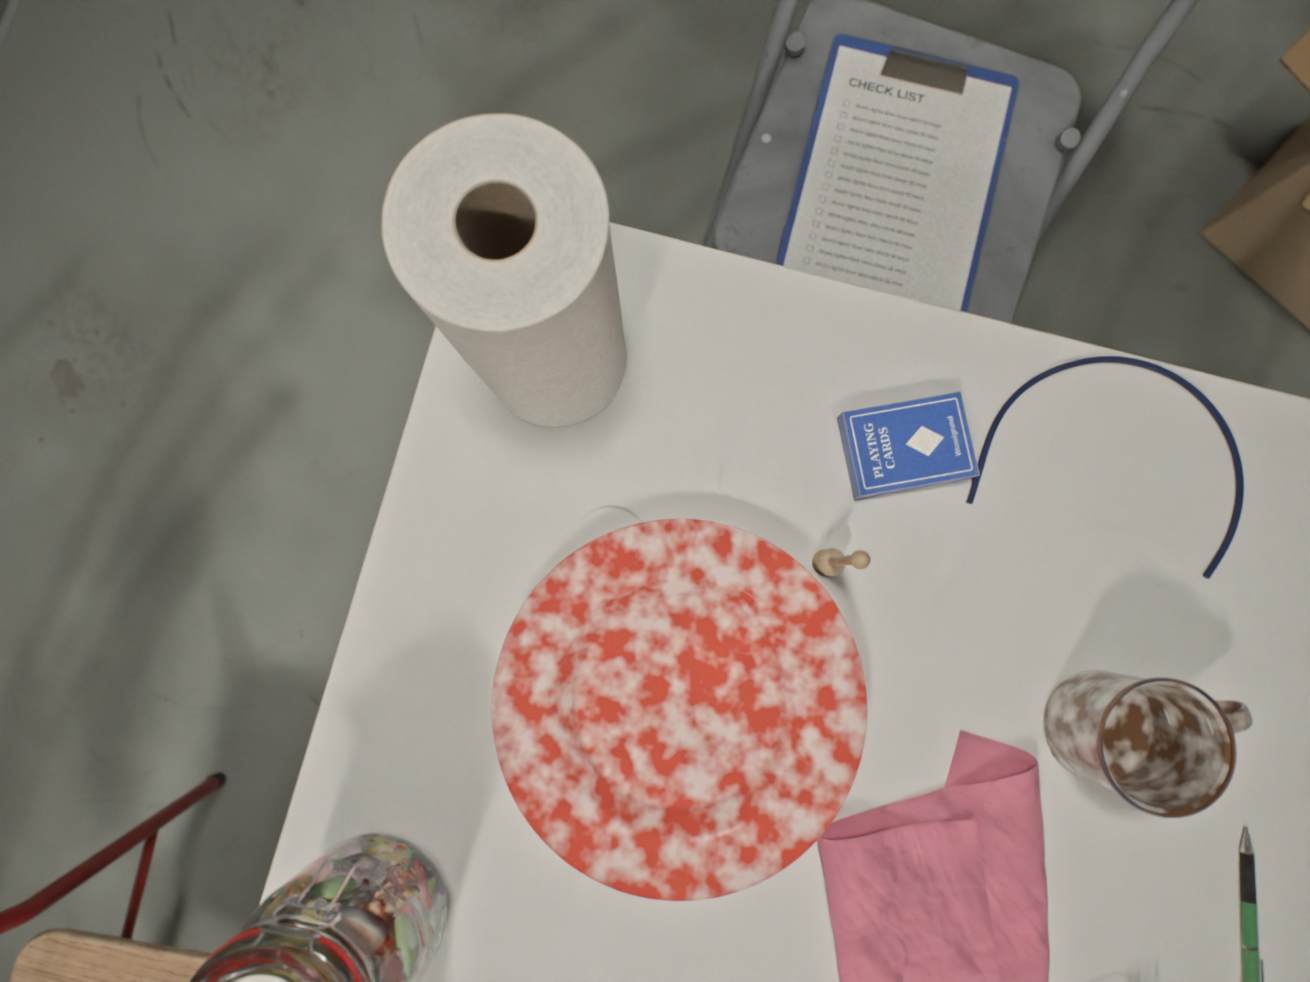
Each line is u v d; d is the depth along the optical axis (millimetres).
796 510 590
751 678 571
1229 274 1366
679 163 1390
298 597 1309
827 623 558
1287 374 1347
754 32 1417
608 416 598
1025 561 586
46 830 1270
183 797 1157
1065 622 581
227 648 1300
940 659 578
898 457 575
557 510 591
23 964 817
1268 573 585
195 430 1340
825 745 551
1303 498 591
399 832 566
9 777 1279
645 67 1410
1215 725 503
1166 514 590
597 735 567
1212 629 580
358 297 1365
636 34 1417
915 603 583
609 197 1384
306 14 1422
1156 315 1359
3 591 1311
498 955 557
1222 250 1358
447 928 559
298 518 1324
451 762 571
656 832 549
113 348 1356
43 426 1341
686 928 558
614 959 556
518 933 558
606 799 555
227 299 1365
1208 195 1382
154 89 1407
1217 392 600
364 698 576
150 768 1280
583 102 1403
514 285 371
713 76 1408
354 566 1315
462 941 558
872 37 927
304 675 1295
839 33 927
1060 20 1418
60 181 1389
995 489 592
